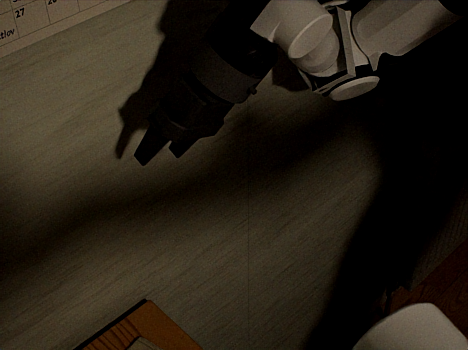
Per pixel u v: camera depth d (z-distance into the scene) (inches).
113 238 39.94
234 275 52.28
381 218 67.84
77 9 30.29
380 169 62.03
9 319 37.00
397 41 36.98
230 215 47.78
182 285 47.71
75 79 32.34
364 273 71.82
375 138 58.24
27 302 37.36
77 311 40.82
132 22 33.14
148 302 44.21
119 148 36.69
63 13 29.87
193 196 43.58
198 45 32.11
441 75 61.64
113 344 41.92
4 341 37.55
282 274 58.09
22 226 34.43
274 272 56.84
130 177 38.44
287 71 44.32
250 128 44.44
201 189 43.83
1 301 35.92
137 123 36.75
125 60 33.99
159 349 41.26
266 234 52.76
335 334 73.45
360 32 38.16
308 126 49.48
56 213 35.68
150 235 42.34
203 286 49.80
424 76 55.49
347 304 72.65
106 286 41.66
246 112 43.29
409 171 67.14
